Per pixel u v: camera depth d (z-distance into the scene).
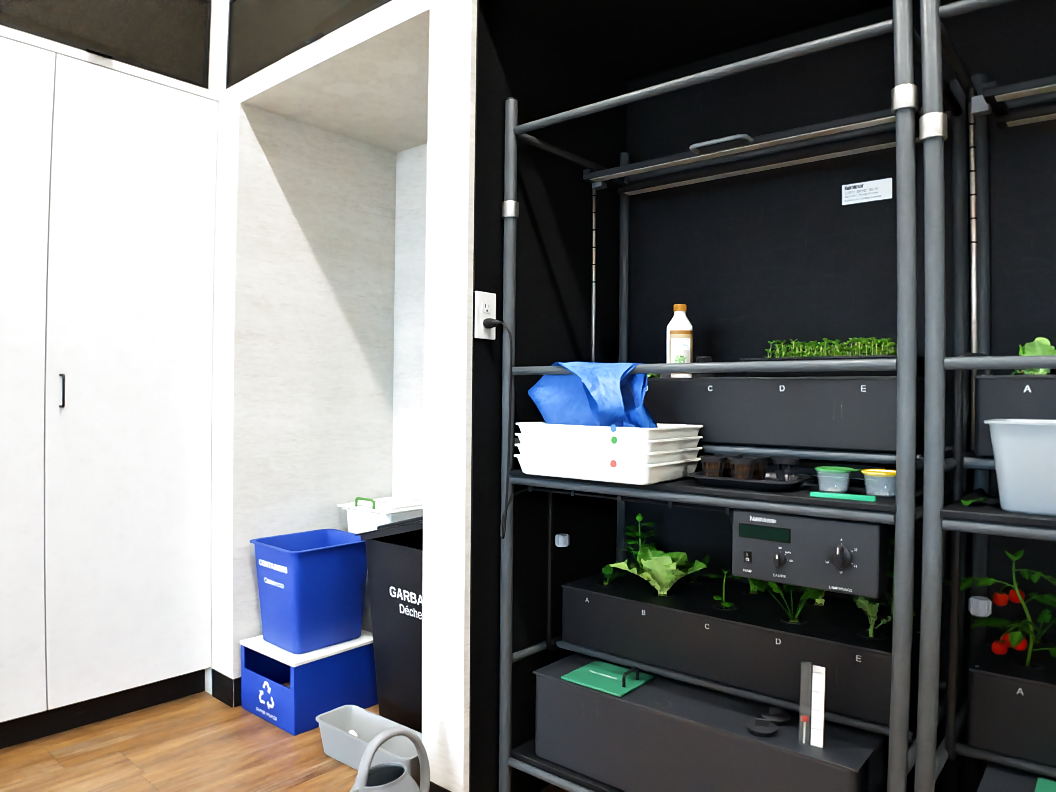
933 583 1.218
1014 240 1.603
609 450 1.562
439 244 1.846
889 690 1.437
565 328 2.072
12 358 2.114
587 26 1.960
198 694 2.592
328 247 2.790
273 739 2.265
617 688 1.698
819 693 1.417
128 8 2.355
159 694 2.497
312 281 2.737
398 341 3.018
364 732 2.227
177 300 2.496
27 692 2.137
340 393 2.836
